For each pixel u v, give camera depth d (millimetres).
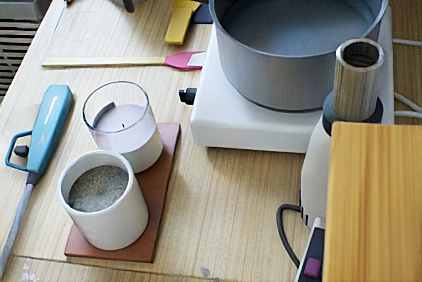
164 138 672
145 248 588
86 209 554
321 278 505
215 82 643
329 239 223
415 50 717
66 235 618
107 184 569
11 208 648
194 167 651
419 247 216
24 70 784
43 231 624
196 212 615
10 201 654
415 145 244
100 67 769
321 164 484
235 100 623
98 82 752
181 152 666
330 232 225
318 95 569
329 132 459
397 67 704
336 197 234
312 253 520
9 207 649
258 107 613
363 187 235
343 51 411
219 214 610
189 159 659
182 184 639
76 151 687
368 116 440
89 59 774
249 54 543
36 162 660
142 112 634
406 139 247
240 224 600
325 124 459
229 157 653
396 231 221
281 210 598
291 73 542
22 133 699
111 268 589
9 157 680
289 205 599
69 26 829
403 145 245
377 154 244
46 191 656
